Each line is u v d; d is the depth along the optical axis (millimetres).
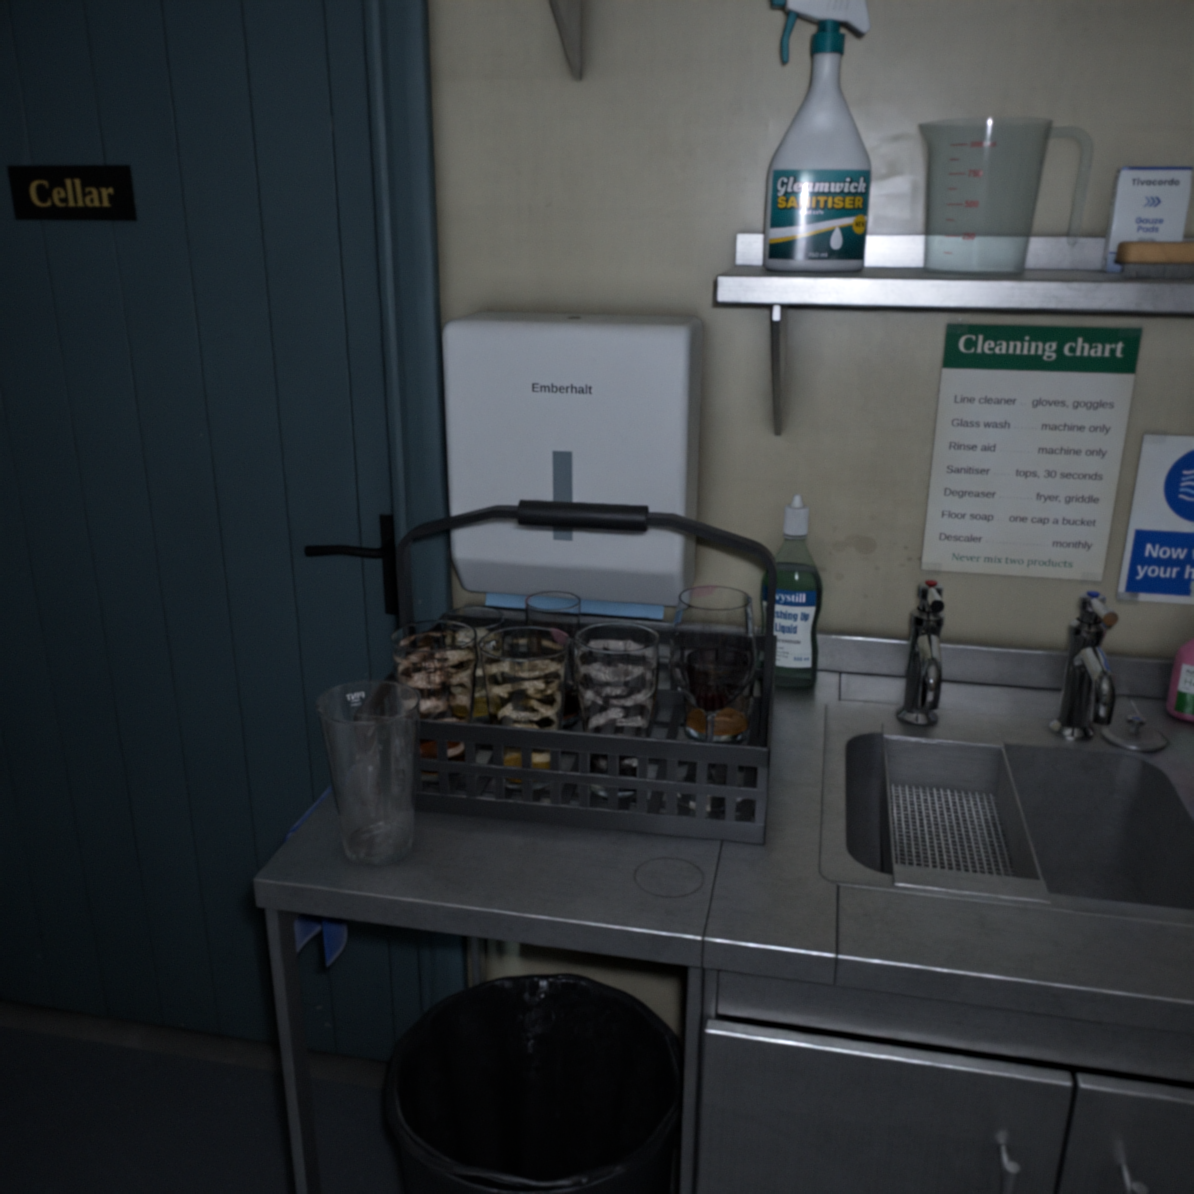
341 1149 1845
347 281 1567
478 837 1046
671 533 1289
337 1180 1786
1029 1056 899
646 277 1329
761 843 1036
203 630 1805
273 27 1476
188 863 1969
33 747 1956
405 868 996
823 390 1329
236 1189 1769
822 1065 921
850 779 1258
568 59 1238
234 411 1668
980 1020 897
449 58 1295
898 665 1405
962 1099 904
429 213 1337
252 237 1575
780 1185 971
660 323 1245
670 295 1330
